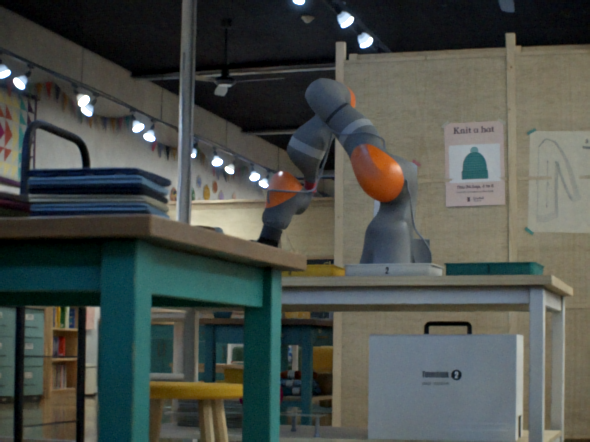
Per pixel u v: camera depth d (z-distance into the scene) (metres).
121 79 15.921
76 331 14.186
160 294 1.968
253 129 20.252
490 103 6.113
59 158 14.278
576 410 5.833
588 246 5.897
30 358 12.264
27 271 1.912
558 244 5.942
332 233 15.010
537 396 3.673
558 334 4.358
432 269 3.909
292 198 4.557
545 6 12.783
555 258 5.940
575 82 5.995
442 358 3.864
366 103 6.305
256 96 17.750
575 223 5.925
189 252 2.093
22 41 13.457
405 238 4.244
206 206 15.524
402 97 6.251
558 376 4.342
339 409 6.181
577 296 5.889
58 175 1.939
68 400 13.009
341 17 8.706
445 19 13.430
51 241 1.905
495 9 12.969
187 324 4.783
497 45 14.517
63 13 13.341
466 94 6.154
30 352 12.268
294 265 2.449
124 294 1.837
